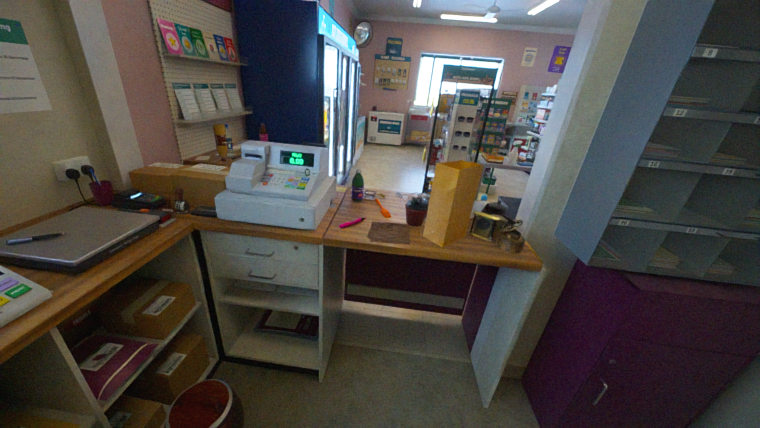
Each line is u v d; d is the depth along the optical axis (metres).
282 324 1.662
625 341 1.026
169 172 1.353
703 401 1.109
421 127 7.966
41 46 1.026
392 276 1.862
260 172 1.179
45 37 1.035
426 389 1.507
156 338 1.085
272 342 1.565
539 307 1.389
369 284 1.910
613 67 0.949
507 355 1.275
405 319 1.953
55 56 1.072
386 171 5.308
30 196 1.046
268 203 1.087
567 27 6.515
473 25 6.825
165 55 1.532
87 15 1.105
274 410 1.352
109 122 1.242
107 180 1.212
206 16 1.835
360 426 1.318
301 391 1.446
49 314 0.666
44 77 1.046
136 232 0.958
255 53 2.225
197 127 1.874
